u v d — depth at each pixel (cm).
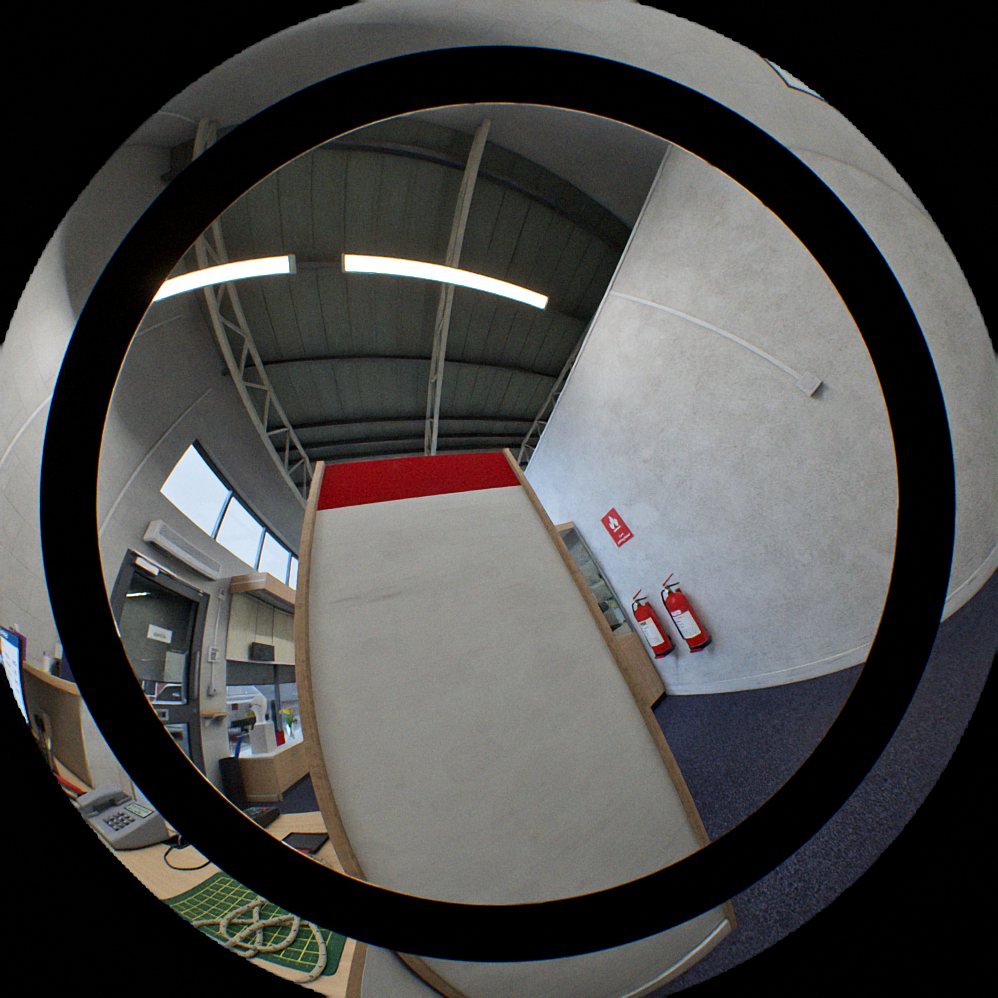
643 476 138.9
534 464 262.6
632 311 115.5
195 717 63.1
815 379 41.6
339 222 108.9
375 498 44.0
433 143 70.4
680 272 78.6
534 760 21.8
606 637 36.3
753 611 77.2
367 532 38.7
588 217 155.1
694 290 76.8
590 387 167.1
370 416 337.7
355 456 380.8
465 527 45.6
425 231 145.8
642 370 123.0
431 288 203.5
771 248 33.8
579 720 26.5
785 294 39.8
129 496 58.0
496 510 50.8
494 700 26.7
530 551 45.9
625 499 155.5
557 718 26.3
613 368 143.0
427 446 424.9
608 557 176.8
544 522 51.5
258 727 109.2
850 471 36.4
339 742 17.7
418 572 36.8
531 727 25.0
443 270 102.3
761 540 75.4
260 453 257.1
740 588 84.8
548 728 25.2
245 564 199.1
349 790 14.1
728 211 38.9
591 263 210.4
